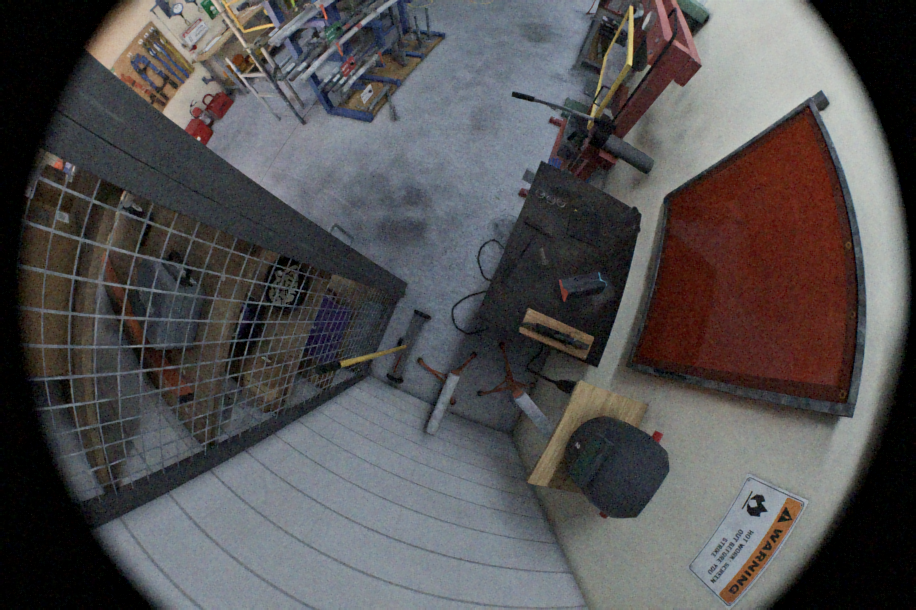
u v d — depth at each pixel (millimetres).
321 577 275
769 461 196
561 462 657
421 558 456
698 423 448
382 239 1910
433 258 1896
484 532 644
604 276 1028
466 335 1833
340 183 1967
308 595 212
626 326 1021
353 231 1916
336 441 852
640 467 400
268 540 295
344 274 863
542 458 659
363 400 1339
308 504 480
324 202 1946
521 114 2065
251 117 2094
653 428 602
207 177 251
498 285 1020
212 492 307
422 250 1902
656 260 881
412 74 2127
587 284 982
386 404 1434
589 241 1039
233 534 247
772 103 310
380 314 1556
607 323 1005
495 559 517
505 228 1927
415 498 725
